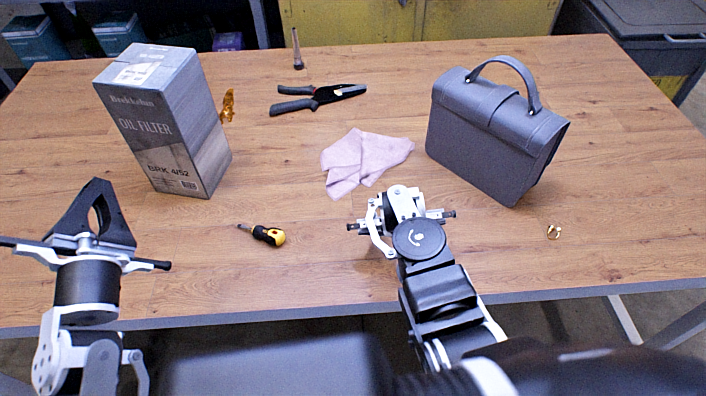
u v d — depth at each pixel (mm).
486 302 746
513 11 1285
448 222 794
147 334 1428
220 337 1419
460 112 764
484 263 733
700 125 2116
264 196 843
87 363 342
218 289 707
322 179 872
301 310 692
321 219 803
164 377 160
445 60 1168
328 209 819
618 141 938
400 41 1349
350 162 900
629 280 707
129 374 1340
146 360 1370
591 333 1409
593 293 751
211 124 797
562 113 1006
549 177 867
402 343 1397
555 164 892
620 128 967
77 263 387
